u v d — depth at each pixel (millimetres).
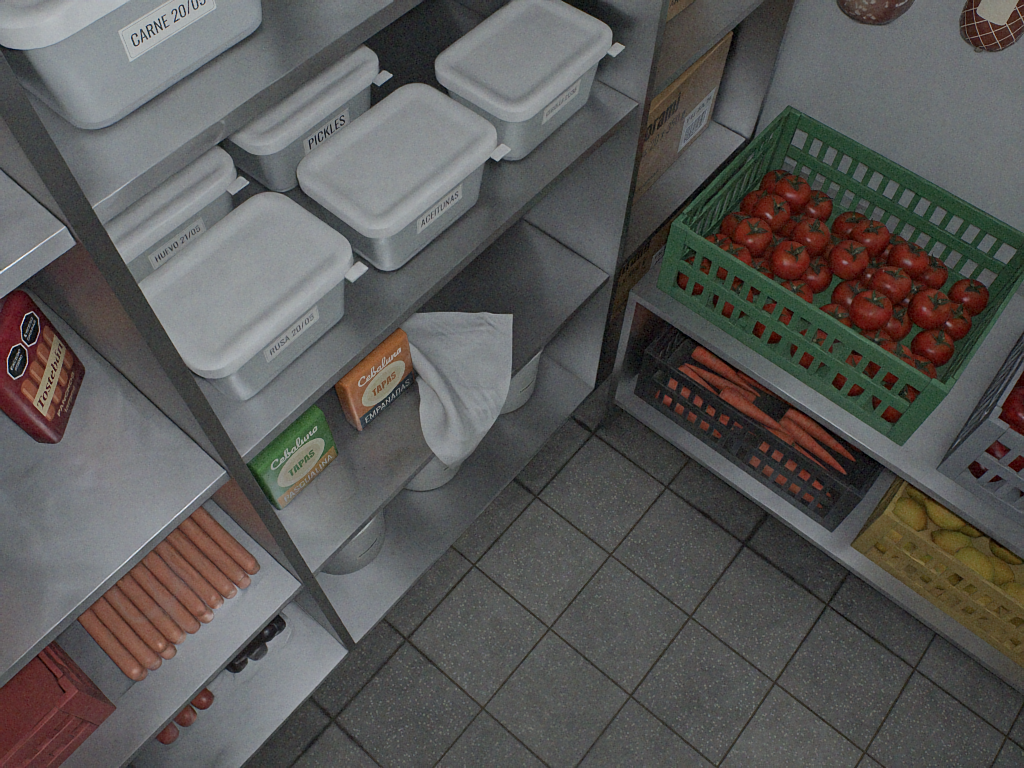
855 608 1723
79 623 1178
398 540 1645
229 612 1189
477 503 1685
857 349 1267
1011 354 1407
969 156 1412
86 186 571
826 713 1620
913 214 1467
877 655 1676
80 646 1162
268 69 630
